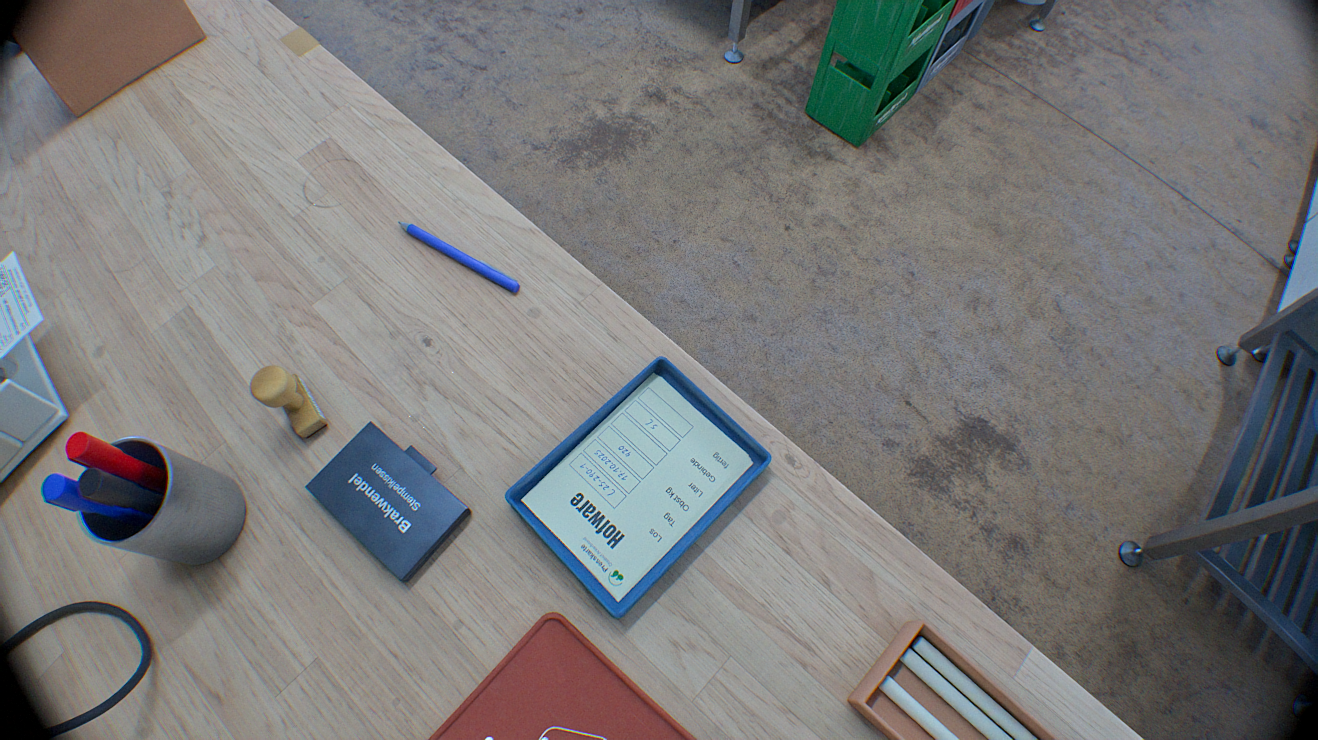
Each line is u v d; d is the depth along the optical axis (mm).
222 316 546
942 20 1638
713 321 1581
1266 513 985
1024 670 448
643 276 1629
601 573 463
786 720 430
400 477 477
